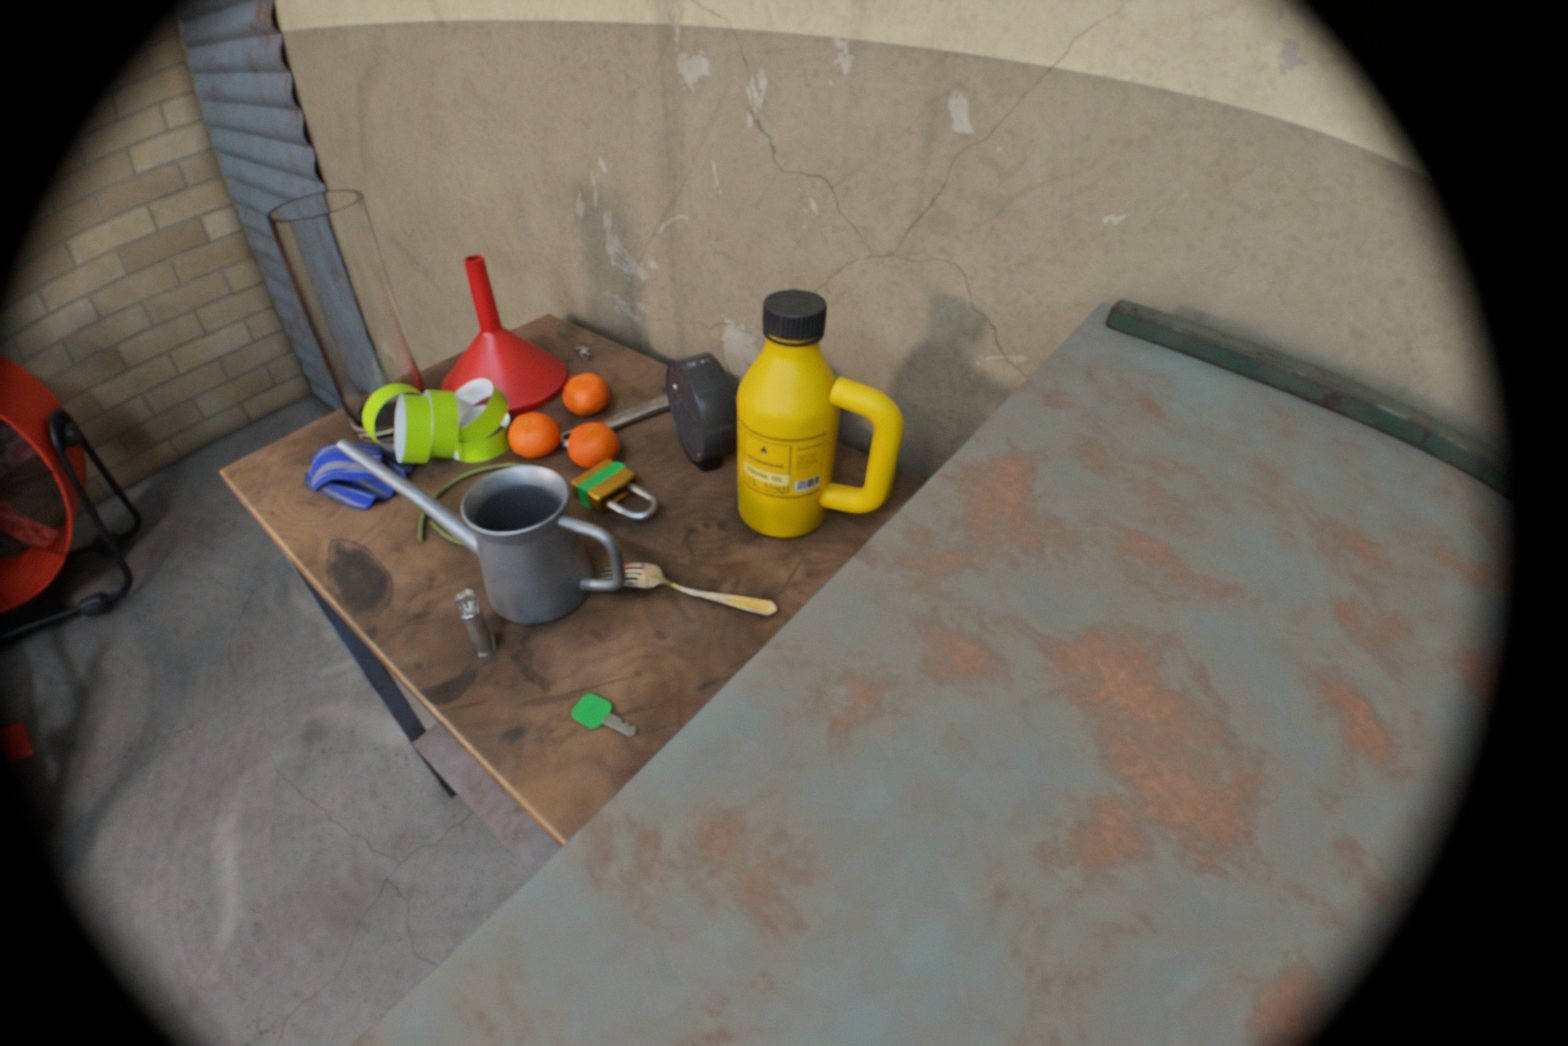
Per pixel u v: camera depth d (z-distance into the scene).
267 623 1.514
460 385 0.760
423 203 1.077
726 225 0.702
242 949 0.994
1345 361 0.410
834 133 0.568
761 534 0.618
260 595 1.577
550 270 0.949
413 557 0.596
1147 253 0.462
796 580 0.576
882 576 0.273
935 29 0.467
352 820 1.177
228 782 1.217
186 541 1.716
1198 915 0.175
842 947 0.173
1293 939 0.166
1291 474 0.324
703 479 0.677
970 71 0.469
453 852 1.143
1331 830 0.189
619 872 0.188
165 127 1.547
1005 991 0.164
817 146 0.585
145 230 1.635
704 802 0.204
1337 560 0.278
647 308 0.858
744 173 0.651
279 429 2.103
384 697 0.982
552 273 0.950
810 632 0.252
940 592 0.266
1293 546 0.285
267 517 0.636
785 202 0.640
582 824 0.422
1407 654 0.238
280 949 1.002
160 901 1.034
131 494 1.867
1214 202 0.415
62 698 1.329
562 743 0.464
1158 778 0.207
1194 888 0.180
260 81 1.233
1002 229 0.523
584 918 0.178
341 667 1.428
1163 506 0.305
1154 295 0.475
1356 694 0.226
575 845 0.194
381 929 1.040
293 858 1.118
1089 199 0.468
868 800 0.204
